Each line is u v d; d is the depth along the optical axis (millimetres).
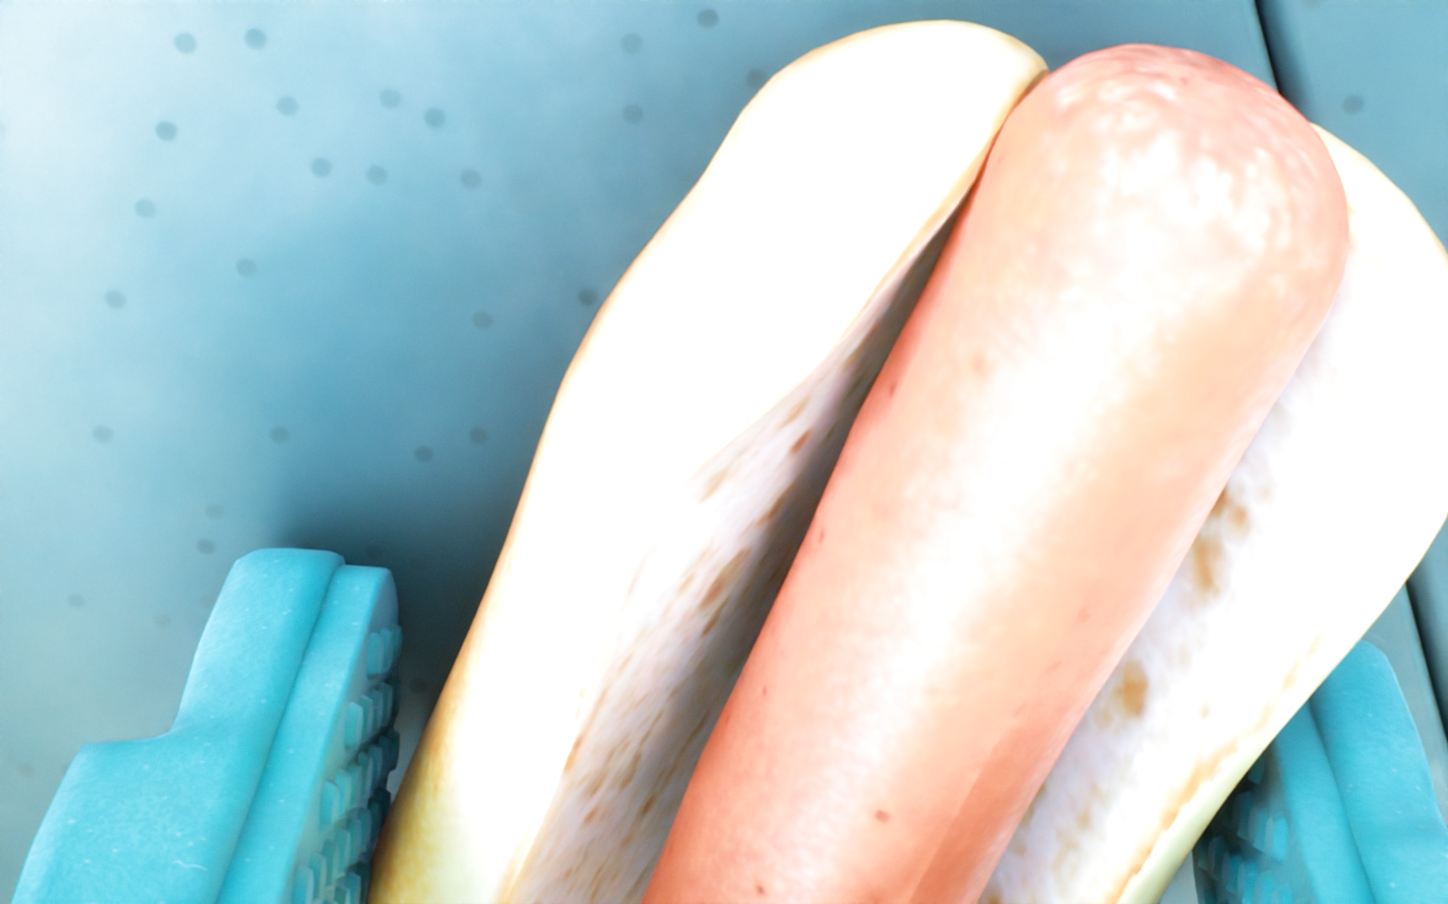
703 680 164
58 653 180
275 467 171
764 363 126
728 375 127
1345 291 130
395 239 162
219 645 155
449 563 176
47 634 179
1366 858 144
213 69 155
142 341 166
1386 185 131
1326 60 156
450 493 173
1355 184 130
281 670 152
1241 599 140
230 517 174
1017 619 130
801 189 125
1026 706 135
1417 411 128
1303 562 136
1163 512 127
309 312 165
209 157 159
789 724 142
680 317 129
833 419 145
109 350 166
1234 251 117
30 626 178
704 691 166
